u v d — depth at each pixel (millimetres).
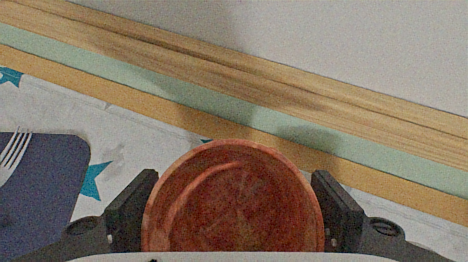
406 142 182
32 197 233
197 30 174
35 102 288
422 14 112
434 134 154
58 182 240
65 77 307
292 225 132
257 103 209
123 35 188
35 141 259
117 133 273
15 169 244
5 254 211
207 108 282
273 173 139
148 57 190
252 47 169
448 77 136
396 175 261
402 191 251
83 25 190
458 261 223
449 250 227
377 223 81
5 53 322
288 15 137
